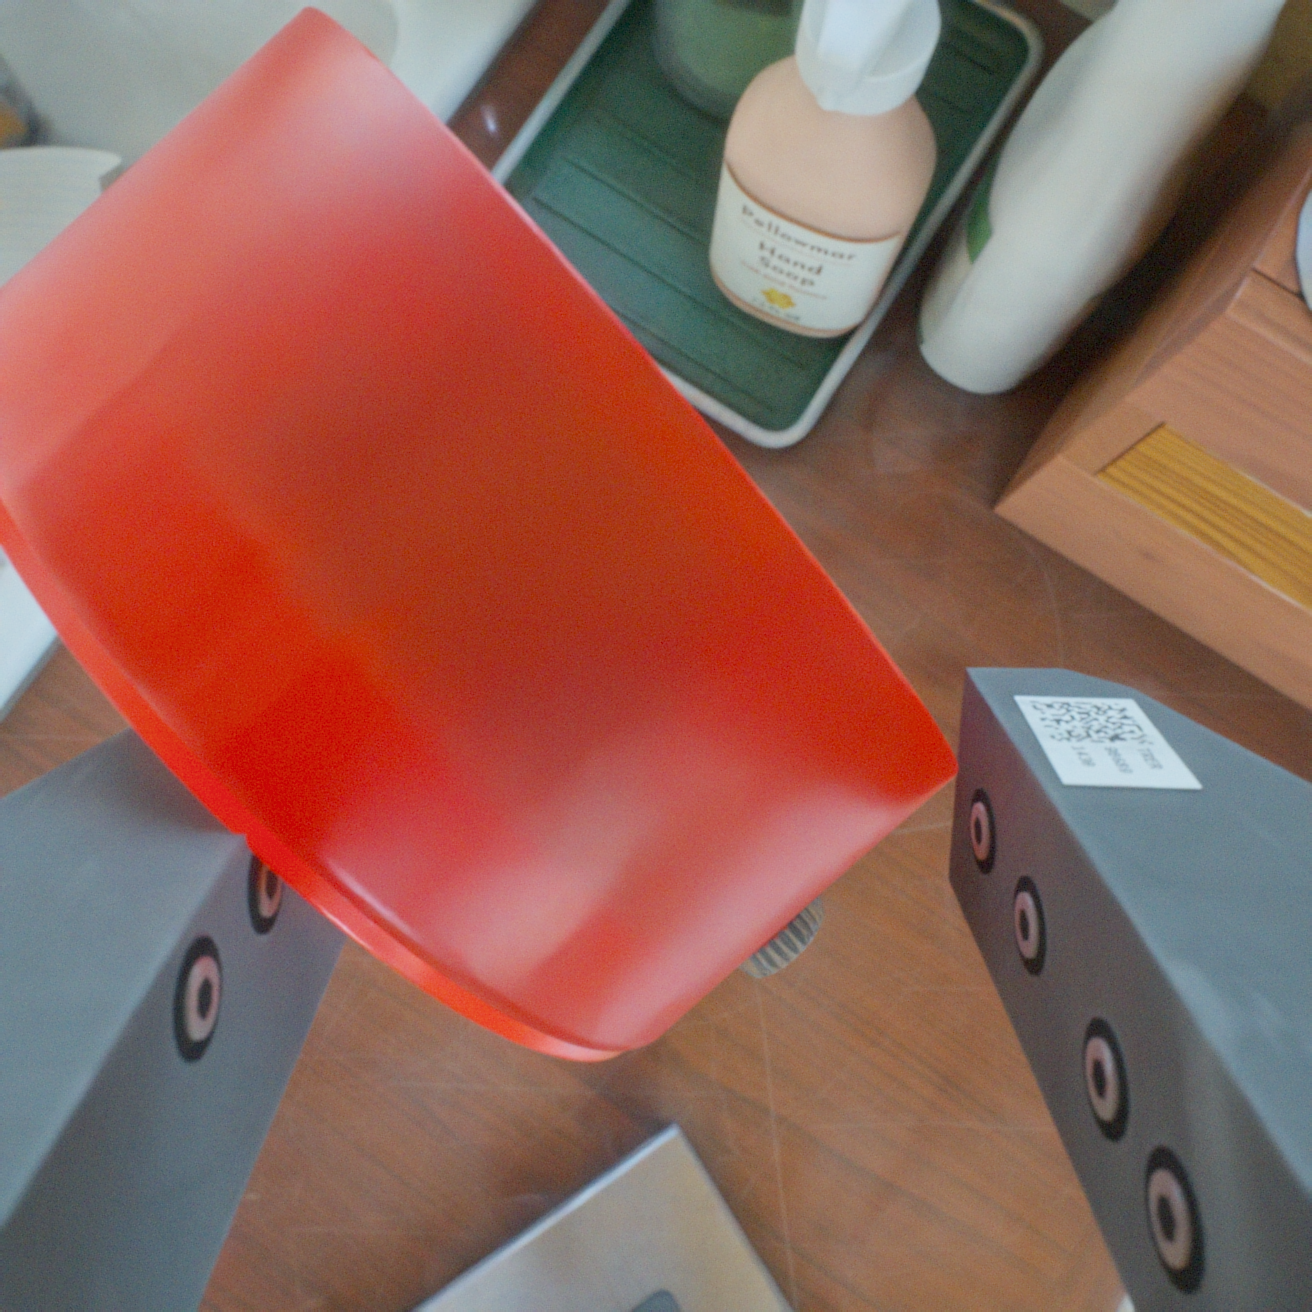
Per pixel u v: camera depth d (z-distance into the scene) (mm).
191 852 90
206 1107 85
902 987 385
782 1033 381
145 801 98
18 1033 71
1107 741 106
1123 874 86
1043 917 99
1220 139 439
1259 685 405
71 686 392
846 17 252
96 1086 68
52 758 388
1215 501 323
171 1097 79
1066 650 405
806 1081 379
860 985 384
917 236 414
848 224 338
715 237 389
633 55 432
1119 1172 84
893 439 416
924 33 288
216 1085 86
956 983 386
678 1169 363
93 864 89
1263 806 96
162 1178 77
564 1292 357
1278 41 417
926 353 412
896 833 393
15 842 92
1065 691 117
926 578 408
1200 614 388
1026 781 103
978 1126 379
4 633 384
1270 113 370
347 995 379
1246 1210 66
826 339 417
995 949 114
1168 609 399
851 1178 375
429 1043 377
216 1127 86
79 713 391
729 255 385
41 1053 70
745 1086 378
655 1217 361
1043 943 99
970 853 122
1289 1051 69
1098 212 313
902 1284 370
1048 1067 99
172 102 624
